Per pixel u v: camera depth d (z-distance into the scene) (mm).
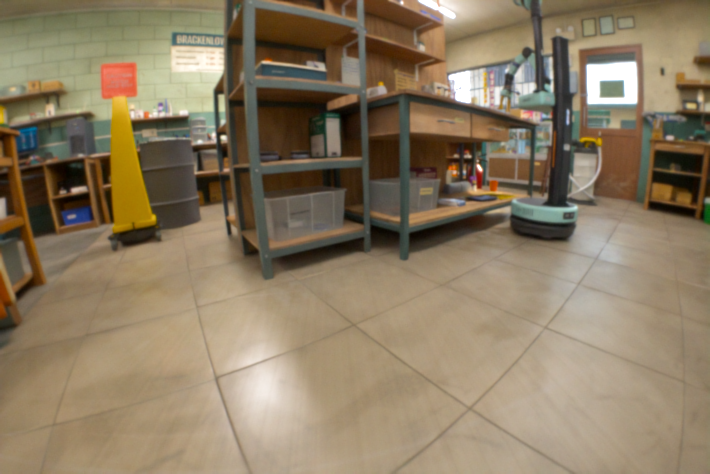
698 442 259
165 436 405
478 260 1241
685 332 544
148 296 952
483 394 517
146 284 1057
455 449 401
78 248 1596
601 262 1114
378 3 1413
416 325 783
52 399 411
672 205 2412
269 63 967
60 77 2079
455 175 4626
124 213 1585
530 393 496
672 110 2181
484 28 3864
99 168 2264
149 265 1277
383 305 902
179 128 3102
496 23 3625
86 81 2284
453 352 657
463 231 1720
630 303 751
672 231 1528
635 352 533
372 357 660
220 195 3483
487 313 815
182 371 586
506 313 805
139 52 2566
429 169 1827
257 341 722
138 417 434
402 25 1710
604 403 422
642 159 2631
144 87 2725
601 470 295
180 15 2712
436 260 1267
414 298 938
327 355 671
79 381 486
